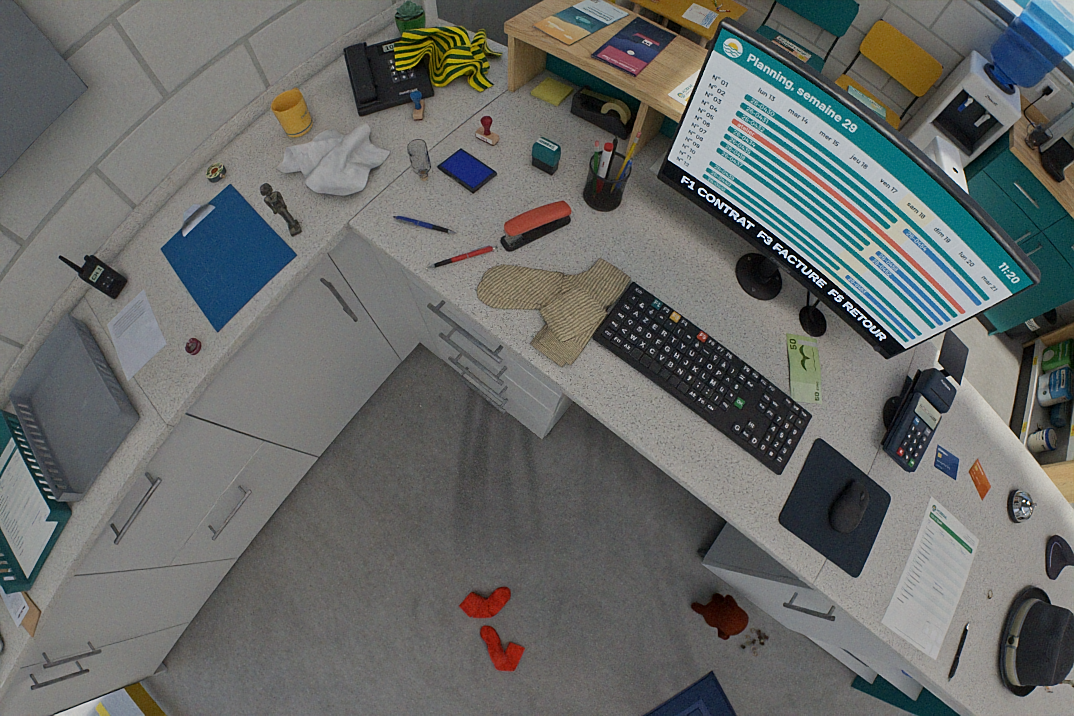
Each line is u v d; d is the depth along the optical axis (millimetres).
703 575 1570
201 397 835
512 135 945
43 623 619
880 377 824
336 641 1453
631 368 806
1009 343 1929
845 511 708
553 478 1653
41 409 725
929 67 1459
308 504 1586
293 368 1084
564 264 857
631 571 1569
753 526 736
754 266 869
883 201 483
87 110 585
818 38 1818
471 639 1483
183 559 1096
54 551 649
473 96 979
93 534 677
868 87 1835
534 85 997
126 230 825
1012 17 1069
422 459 1653
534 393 1120
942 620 681
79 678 846
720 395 781
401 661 1447
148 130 735
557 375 797
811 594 887
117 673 1028
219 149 920
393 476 1631
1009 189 1329
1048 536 730
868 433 789
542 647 1484
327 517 1577
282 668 1407
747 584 1261
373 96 916
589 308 804
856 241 564
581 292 810
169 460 841
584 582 1554
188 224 850
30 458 661
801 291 868
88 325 789
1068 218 1172
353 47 901
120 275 794
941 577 707
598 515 1622
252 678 1384
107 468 708
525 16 802
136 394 753
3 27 333
